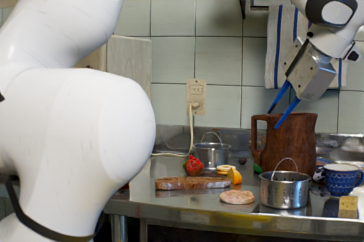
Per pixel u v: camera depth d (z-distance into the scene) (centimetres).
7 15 180.8
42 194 43.1
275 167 112.7
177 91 164.8
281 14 140.0
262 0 154.0
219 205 103.3
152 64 166.3
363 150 147.4
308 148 112.2
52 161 42.1
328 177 108.2
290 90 154.7
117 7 52.4
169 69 164.8
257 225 97.8
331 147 150.2
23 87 44.3
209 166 139.1
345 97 149.8
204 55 161.1
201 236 105.8
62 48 51.6
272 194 100.8
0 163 46.0
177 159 153.6
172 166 142.8
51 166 42.2
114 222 110.1
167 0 162.6
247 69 157.6
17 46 48.0
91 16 49.5
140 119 43.1
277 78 142.3
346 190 106.7
